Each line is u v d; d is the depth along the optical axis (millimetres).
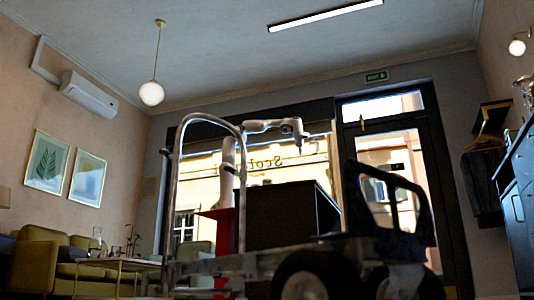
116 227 4804
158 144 5560
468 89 4182
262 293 2052
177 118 5618
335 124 4776
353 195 877
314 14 3898
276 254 1080
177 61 4652
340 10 3797
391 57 4608
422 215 1094
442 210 3939
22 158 3670
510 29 2998
